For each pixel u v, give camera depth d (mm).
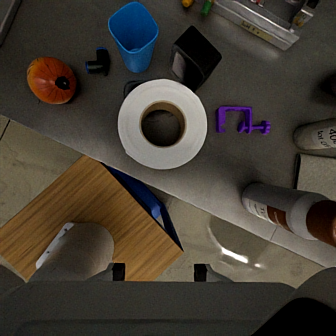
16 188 1250
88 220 586
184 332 87
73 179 579
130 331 89
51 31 387
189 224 1337
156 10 400
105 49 380
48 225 578
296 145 426
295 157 430
